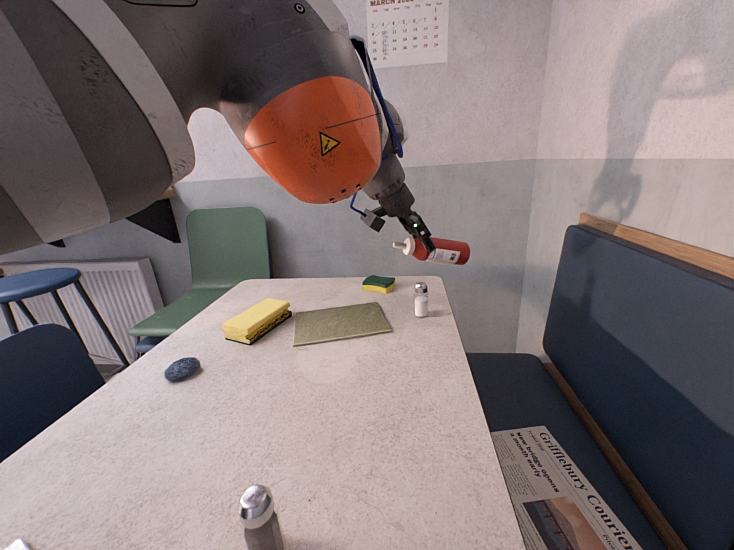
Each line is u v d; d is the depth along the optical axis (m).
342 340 0.694
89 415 0.525
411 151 1.289
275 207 1.438
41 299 1.654
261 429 0.473
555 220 1.095
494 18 1.111
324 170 0.265
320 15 0.242
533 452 0.709
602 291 0.748
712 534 0.472
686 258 0.572
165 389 0.576
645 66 0.673
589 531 0.557
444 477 0.383
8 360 0.641
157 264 1.614
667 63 0.617
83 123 0.150
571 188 0.985
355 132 0.257
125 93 0.163
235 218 1.424
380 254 1.453
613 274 0.711
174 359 0.667
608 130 0.800
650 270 0.608
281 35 0.227
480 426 0.451
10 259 1.715
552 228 1.119
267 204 1.437
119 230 1.574
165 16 0.183
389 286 0.925
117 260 1.549
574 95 0.955
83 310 1.645
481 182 1.297
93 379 0.787
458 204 1.337
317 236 1.460
